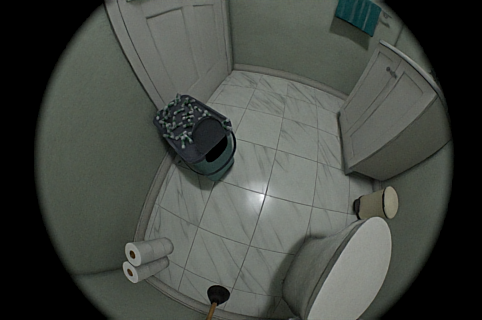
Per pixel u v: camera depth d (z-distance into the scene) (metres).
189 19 0.392
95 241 0.210
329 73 0.913
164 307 0.239
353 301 0.100
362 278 0.138
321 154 0.797
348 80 0.859
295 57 0.925
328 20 0.445
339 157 0.784
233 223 0.634
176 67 0.541
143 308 0.153
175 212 0.653
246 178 0.740
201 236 0.599
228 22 0.719
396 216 0.339
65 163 0.118
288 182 0.723
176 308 0.273
